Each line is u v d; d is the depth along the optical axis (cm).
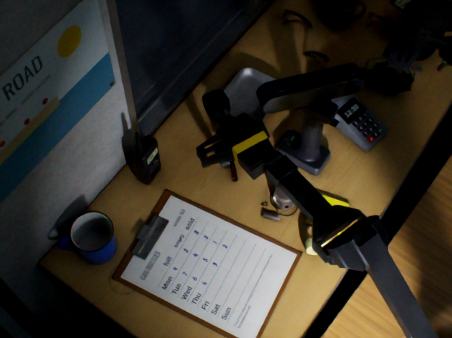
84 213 125.2
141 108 144.7
